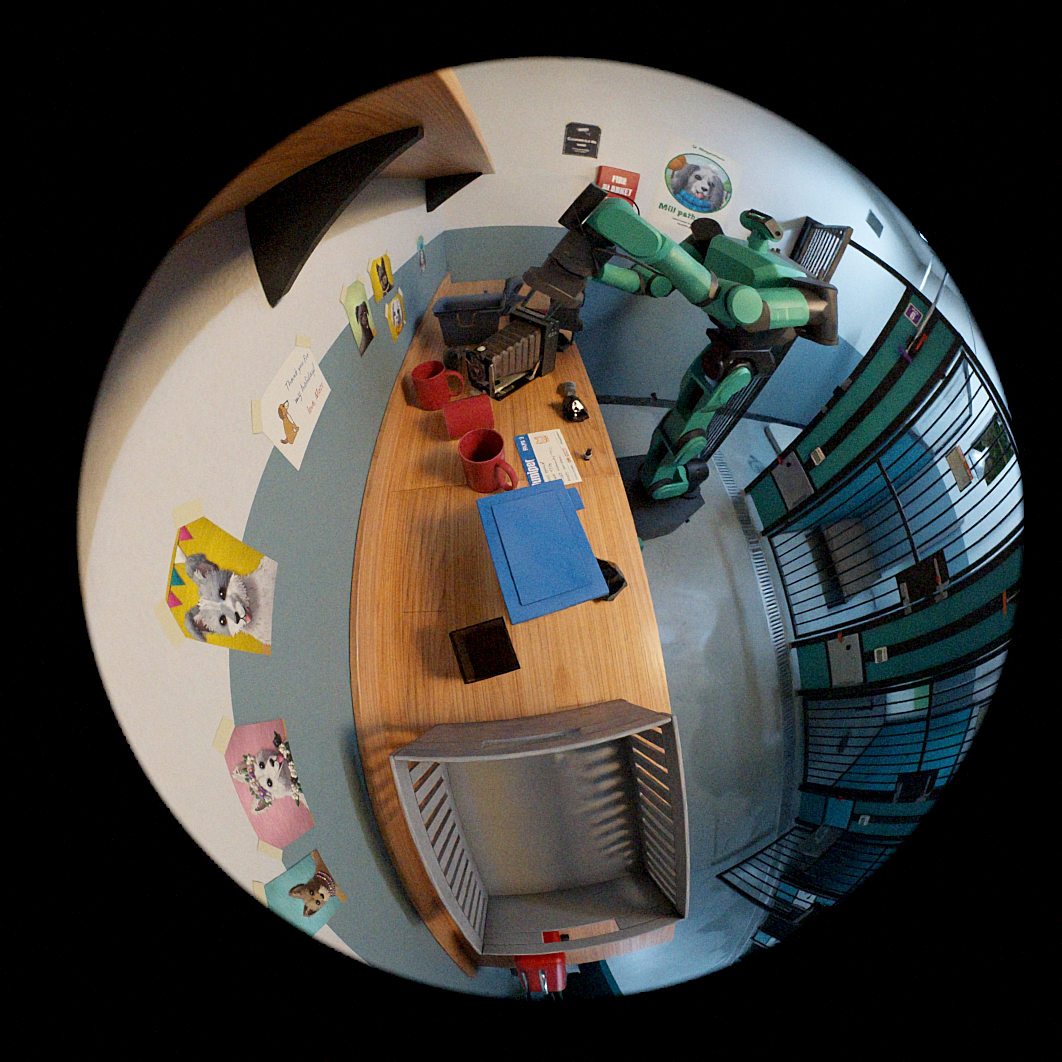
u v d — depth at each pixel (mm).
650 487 1338
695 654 1309
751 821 830
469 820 298
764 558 1585
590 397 704
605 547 532
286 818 91
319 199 69
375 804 244
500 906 180
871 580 1394
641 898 172
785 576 1444
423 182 387
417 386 572
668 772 243
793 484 1333
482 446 544
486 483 525
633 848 283
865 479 1024
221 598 133
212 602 121
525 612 344
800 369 1585
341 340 325
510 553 372
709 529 1629
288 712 182
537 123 292
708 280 324
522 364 651
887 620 668
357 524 432
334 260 226
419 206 446
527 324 606
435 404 625
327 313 265
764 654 1318
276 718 160
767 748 1062
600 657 448
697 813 908
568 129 329
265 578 200
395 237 393
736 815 871
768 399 1948
